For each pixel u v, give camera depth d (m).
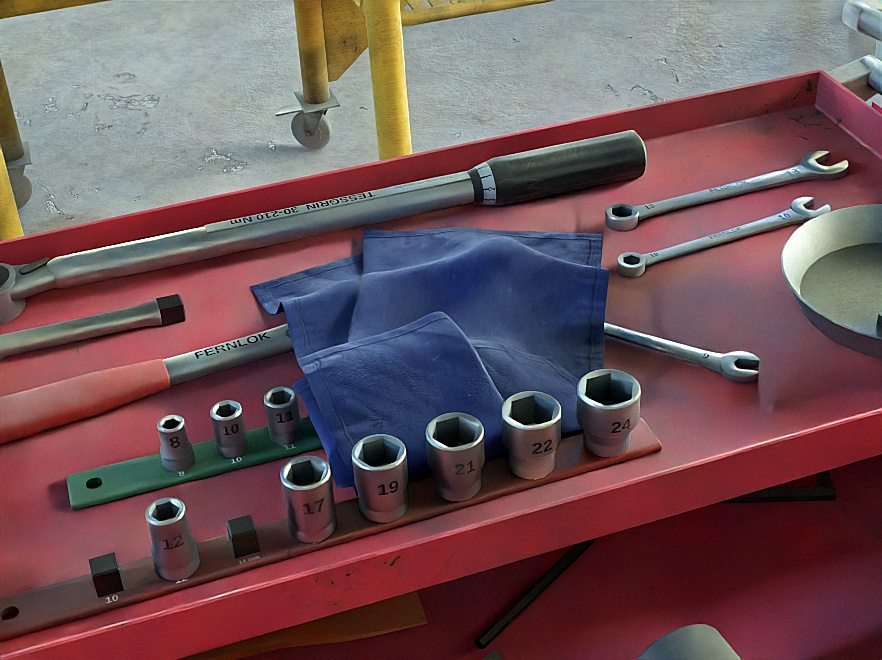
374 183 0.937
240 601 0.620
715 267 0.860
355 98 2.709
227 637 0.631
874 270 0.829
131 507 0.707
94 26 3.058
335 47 2.433
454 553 0.650
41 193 2.462
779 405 0.749
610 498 0.665
